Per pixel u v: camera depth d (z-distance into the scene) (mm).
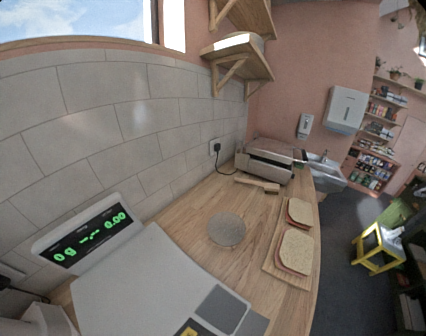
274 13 421
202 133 473
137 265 183
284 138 1000
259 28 339
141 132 267
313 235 268
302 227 288
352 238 772
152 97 252
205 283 165
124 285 140
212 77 385
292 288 170
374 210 954
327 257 721
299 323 98
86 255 140
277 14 416
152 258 202
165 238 249
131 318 92
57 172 126
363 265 472
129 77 184
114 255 190
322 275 597
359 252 537
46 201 110
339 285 454
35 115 68
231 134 699
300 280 172
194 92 356
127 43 142
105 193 229
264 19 266
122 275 157
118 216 198
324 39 352
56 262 84
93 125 166
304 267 178
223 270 238
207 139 516
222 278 220
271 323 115
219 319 115
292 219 308
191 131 418
